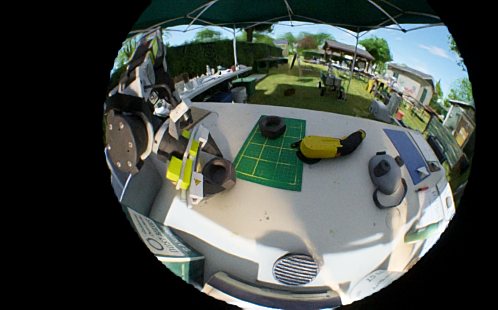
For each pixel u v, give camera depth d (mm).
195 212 120
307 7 1167
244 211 156
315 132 358
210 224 113
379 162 198
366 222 125
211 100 1370
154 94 473
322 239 116
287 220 151
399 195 148
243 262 65
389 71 7488
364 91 3662
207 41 1577
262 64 5564
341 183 213
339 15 1210
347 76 6405
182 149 115
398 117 1985
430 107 3616
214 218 127
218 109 463
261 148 289
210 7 619
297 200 186
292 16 1509
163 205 83
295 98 2332
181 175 89
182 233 61
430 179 125
